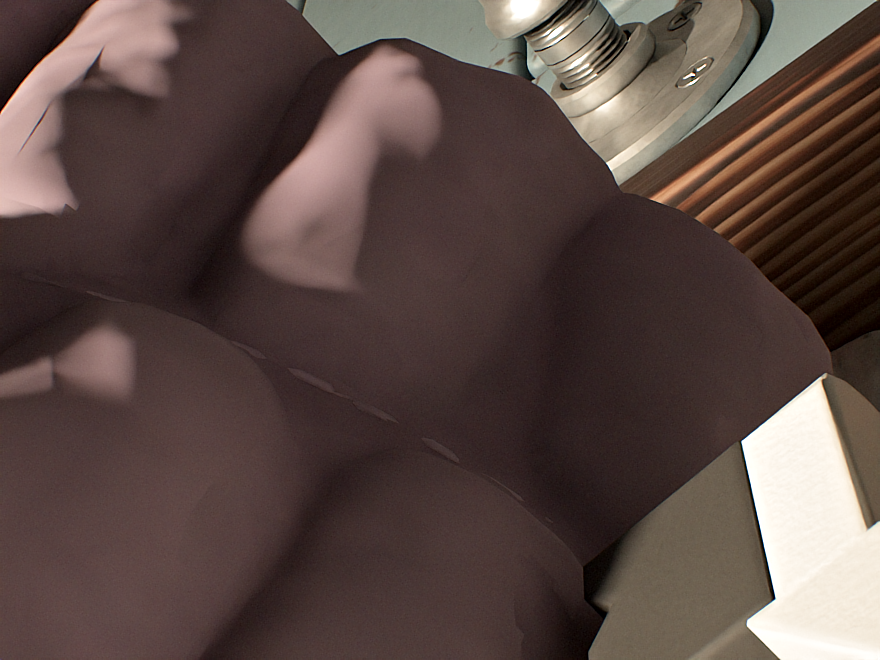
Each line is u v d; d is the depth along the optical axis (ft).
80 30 0.449
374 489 0.361
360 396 0.385
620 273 0.435
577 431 0.399
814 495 0.314
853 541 0.298
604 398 0.406
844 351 1.299
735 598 0.310
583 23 1.563
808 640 0.286
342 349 0.385
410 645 0.331
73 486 0.329
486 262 0.410
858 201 1.320
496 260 0.413
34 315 0.383
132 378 0.350
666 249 0.444
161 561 0.326
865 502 0.304
